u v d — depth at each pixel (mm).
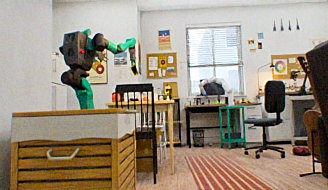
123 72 5119
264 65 5674
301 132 4652
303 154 3620
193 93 5788
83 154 894
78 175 889
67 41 2637
